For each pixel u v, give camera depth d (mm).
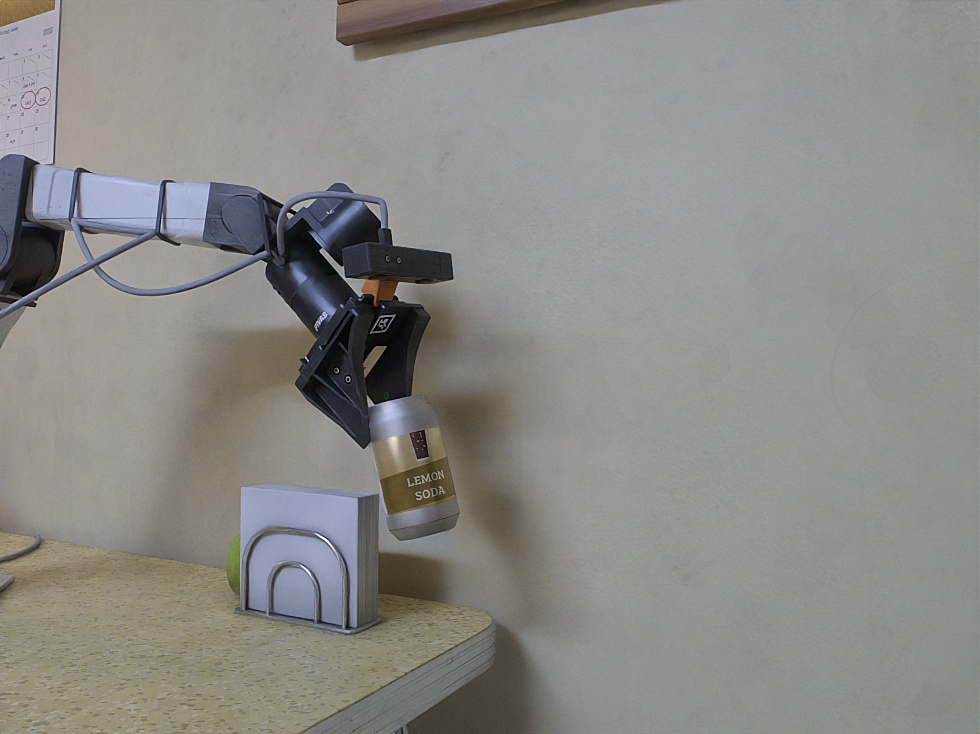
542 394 878
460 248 927
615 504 839
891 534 725
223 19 1098
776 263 775
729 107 798
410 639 769
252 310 1061
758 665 772
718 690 788
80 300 1212
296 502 822
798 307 765
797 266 766
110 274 1184
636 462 831
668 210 822
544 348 878
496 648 895
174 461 1117
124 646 729
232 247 840
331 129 1012
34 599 874
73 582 952
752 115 788
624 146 844
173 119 1135
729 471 789
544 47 887
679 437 812
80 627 781
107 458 1177
